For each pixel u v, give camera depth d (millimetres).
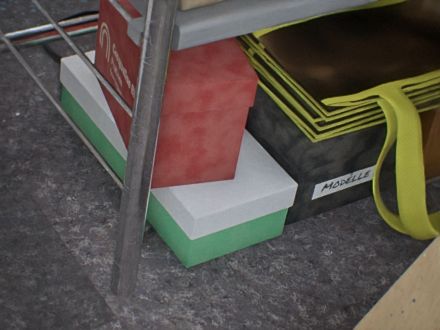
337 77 1291
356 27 1350
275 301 1250
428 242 1355
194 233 1231
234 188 1259
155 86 1015
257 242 1311
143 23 1016
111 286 1182
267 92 1327
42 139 1394
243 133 1229
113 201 1331
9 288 1211
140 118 1038
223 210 1233
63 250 1263
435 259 777
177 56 1189
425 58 1342
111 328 1189
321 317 1242
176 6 971
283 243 1319
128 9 1241
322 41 1328
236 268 1279
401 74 1314
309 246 1321
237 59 1201
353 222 1362
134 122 1046
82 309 1204
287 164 1302
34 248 1259
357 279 1293
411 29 1379
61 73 1399
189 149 1218
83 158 1379
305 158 1274
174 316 1214
